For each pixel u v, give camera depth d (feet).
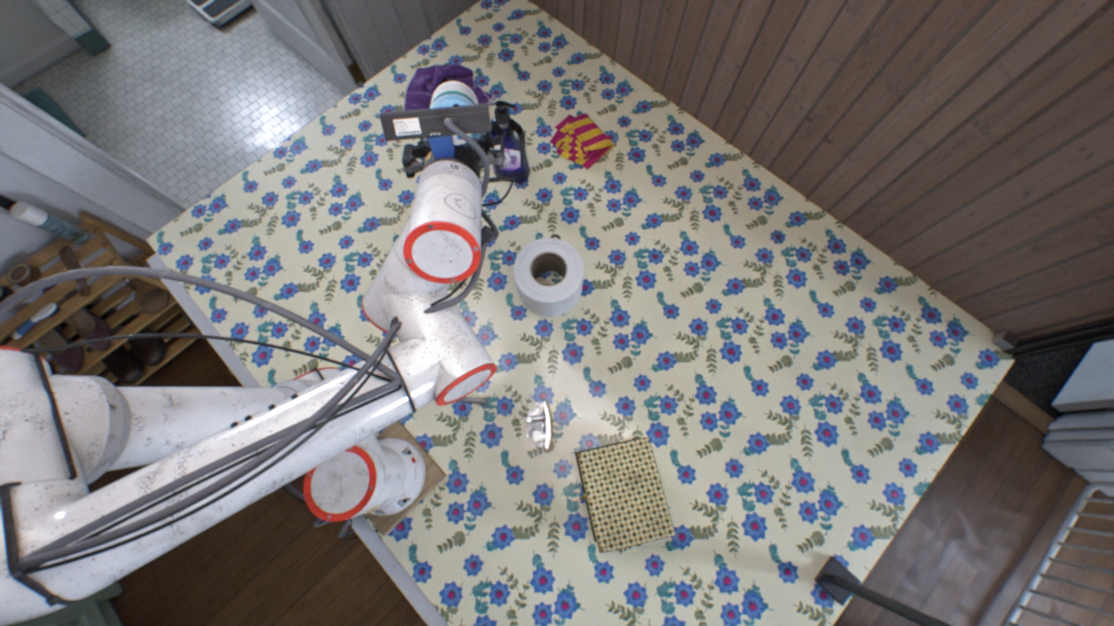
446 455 3.030
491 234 1.609
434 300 1.630
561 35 4.232
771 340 3.243
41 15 7.045
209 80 7.296
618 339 3.268
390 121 1.620
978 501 5.069
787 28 2.794
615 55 4.055
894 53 2.472
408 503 2.817
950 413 3.054
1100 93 2.005
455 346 1.559
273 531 5.112
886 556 4.911
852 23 2.517
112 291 5.389
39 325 4.227
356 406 1.367
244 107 7.102
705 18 3.152
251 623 4.825
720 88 3.475
